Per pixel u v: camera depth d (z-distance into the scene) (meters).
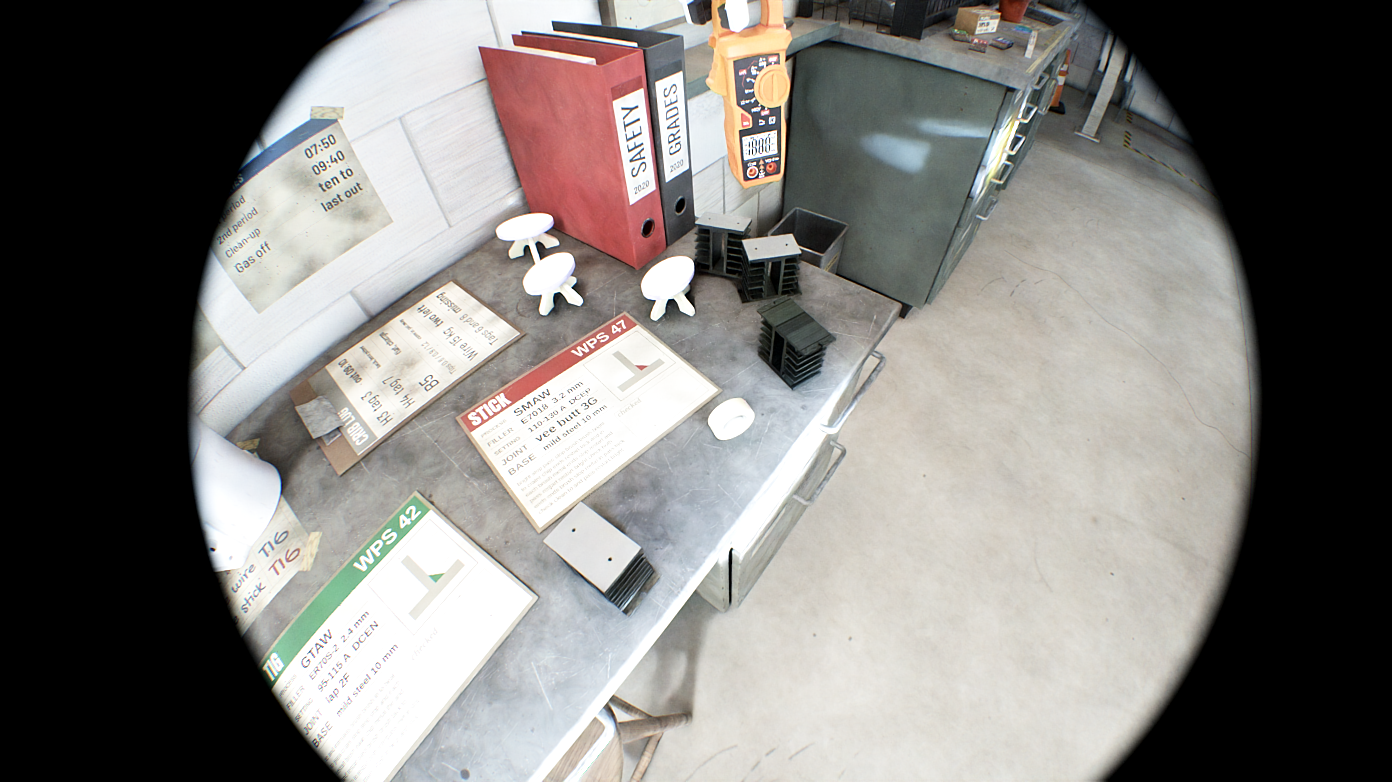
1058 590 1.175
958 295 1.877
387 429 0.598
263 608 0.452
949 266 1.612
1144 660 1.043
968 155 1.241
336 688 0.409
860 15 1.223
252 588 0.464
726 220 0.732
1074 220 2.242
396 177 0.675
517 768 0.382
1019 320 1.791
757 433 0.594
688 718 1.002
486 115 0.742
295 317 0.643
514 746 0.393
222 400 0.588
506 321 0.718
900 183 1.425
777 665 1.096
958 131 1.214
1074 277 1.959
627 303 0.743
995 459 1.422
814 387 0.637
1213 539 1.221
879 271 1.696
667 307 0.737
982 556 1.242
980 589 1.189
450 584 0.480
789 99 1.464
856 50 1.227
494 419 0.609
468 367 0.661
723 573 0.816
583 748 0.638
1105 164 2.670
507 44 0.703
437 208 0.757
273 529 0.512
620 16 0.807
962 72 1.091
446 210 0.773
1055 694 1.022
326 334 0.698
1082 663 1.059
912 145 1.321
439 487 0.552
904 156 1.358
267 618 0.446
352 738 0.381
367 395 0.633
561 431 0.596
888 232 1.568
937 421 1.510
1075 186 2.463
